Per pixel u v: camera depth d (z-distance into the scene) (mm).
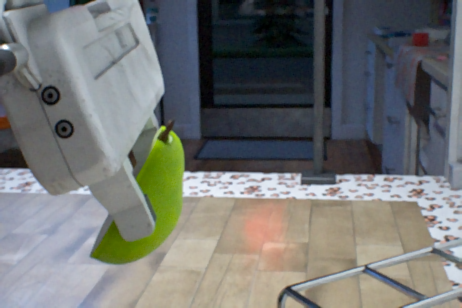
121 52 392
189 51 5113
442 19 3485
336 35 4948
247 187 1155
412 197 1079
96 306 730
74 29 302
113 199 340
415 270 801
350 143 5003
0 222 1007
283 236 921
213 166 4451
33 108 283
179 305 728
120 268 829
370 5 4882
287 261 837
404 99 2743
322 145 1165
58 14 293
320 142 1162
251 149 4870
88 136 284
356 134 5102
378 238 905
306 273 801
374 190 1121
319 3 1107
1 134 3993
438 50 2386
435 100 2058
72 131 284
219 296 747
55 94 281
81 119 283
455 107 1122
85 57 314
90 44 331
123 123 327
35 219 1016
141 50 440
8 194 1146
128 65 386
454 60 1105
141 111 374
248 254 862
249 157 4642
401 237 907
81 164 287
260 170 4325
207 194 1122
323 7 1110
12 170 1305
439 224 955
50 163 287
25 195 1138
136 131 349
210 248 885
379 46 4027
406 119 2705
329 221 976
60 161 287
